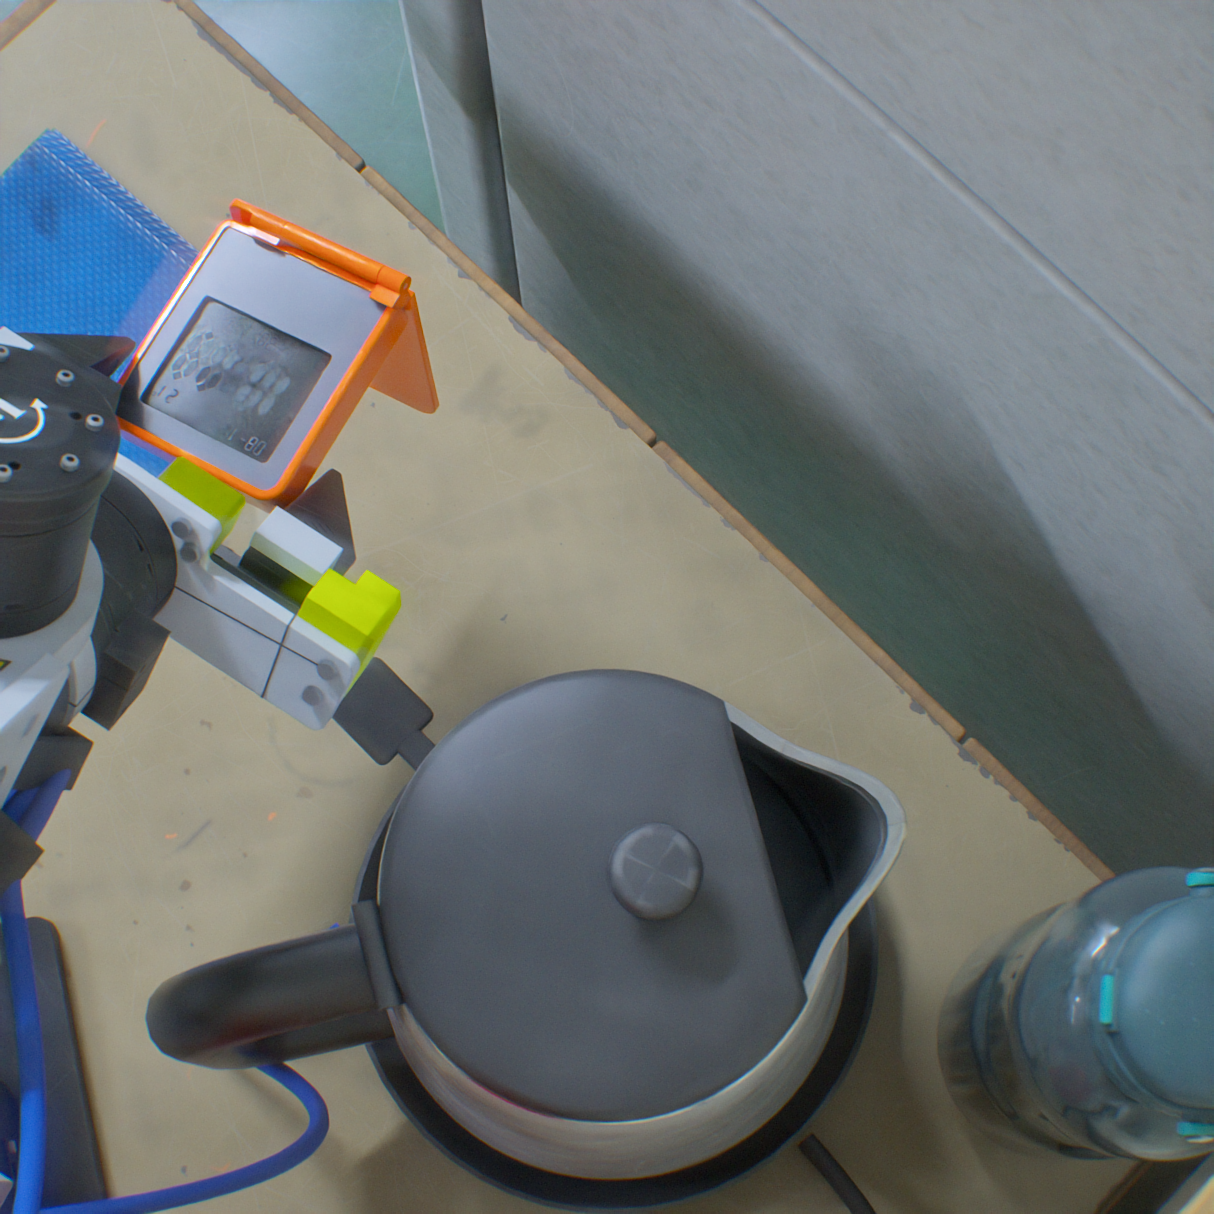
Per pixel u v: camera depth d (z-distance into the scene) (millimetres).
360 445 861
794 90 750
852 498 1066
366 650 643
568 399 863
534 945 599
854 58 694
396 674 803
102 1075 813
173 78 895
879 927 819
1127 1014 562
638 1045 594
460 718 838
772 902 605
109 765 837
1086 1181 798
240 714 840
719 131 834
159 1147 808
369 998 619
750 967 598
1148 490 774
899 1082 807
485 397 864
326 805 833
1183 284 636
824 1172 788
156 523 631
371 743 796
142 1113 810
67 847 831
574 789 607
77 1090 803
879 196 764
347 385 710
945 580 1049
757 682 839
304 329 719
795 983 600
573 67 904
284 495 704
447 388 865
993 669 1098
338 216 880
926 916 820
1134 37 553
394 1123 808
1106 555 856
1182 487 748
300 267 726
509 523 853
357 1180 804
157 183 885
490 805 608
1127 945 578
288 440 708
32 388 540
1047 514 873
